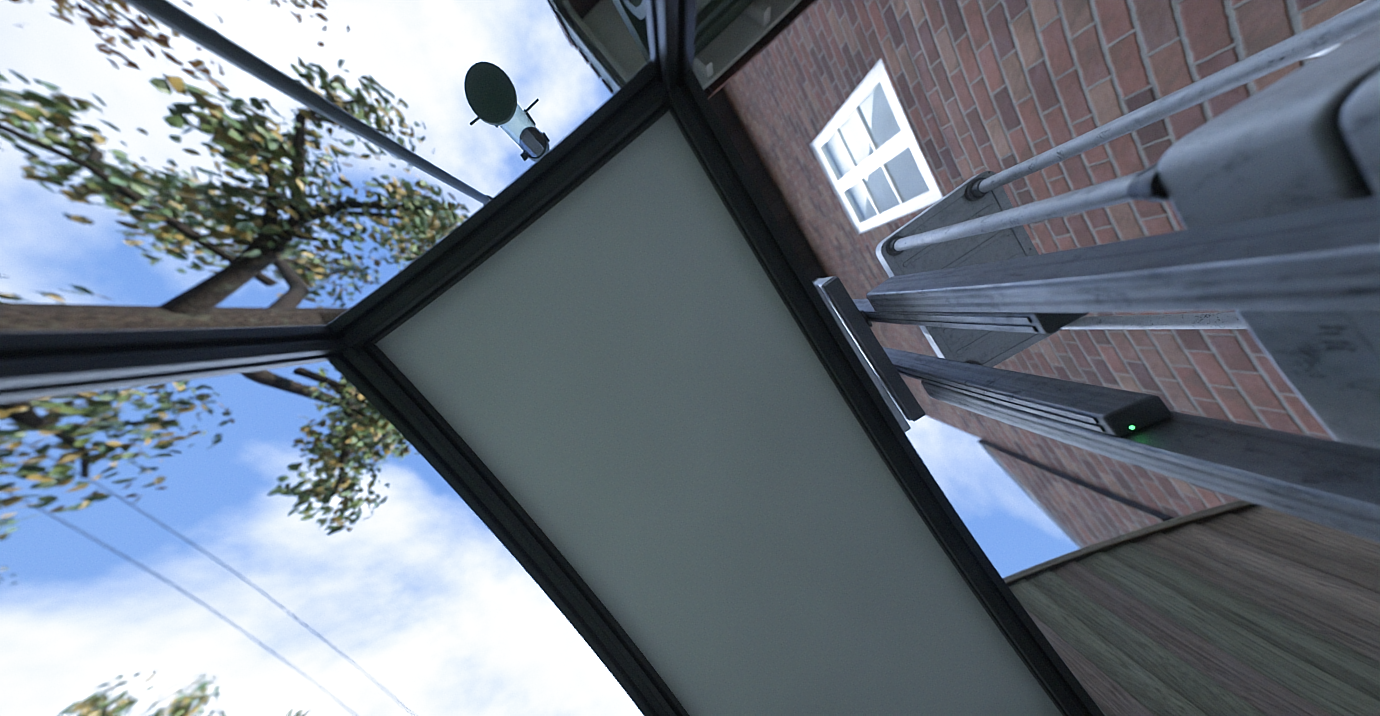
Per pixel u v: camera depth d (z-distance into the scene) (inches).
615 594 27.25
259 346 18.04
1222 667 48.09
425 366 23.68
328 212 170.46
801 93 121.72
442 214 207.13
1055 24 64.31
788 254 20.28
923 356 36.77
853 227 138.90
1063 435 24.74
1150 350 80.95
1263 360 70.47
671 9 14.20
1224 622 50.34
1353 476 17.19
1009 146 77.65
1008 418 28.11
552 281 22.43
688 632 27.86
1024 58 69.01
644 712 27.15
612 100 18.82
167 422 215.41
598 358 23.44
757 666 28.38
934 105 85.49
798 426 24.28
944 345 38.51
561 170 19.52
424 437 23.28
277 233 160.12
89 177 179.43
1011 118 74.85
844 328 36.83
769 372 23.51
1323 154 14.59
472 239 20.69
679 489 25.38
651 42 17.01
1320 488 17.20
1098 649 52.23
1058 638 54.30
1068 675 25.62
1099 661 51.54
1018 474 144.50
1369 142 14.04
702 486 25.31
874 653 27.92
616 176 21.13
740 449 24.68
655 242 21.87
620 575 26.90
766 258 20.35
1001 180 32.73
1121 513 115.40
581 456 24.92
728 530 26.02
